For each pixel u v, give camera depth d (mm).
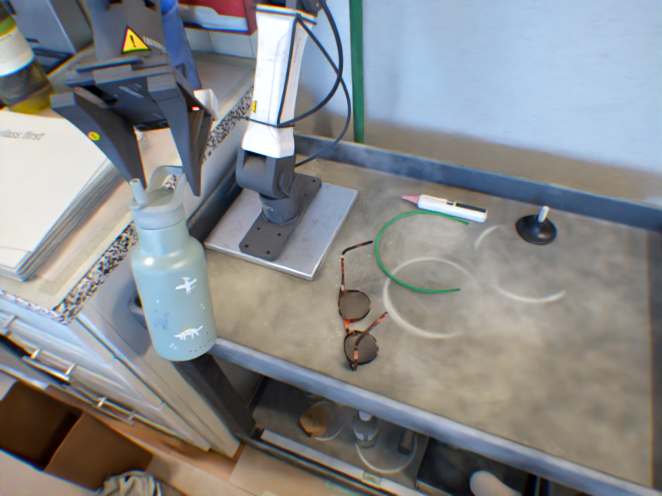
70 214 627
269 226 750
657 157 756
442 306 664
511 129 824
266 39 582
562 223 748
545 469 493
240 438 1145
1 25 727
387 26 764
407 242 744
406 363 612
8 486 1276
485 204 786
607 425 542
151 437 1346
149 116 406
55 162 691
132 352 744
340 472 1076
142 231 385
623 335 614
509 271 694
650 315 630
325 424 1156
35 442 1138
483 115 825
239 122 867
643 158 767
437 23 728
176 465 1288
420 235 752
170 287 401
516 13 671
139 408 1034
